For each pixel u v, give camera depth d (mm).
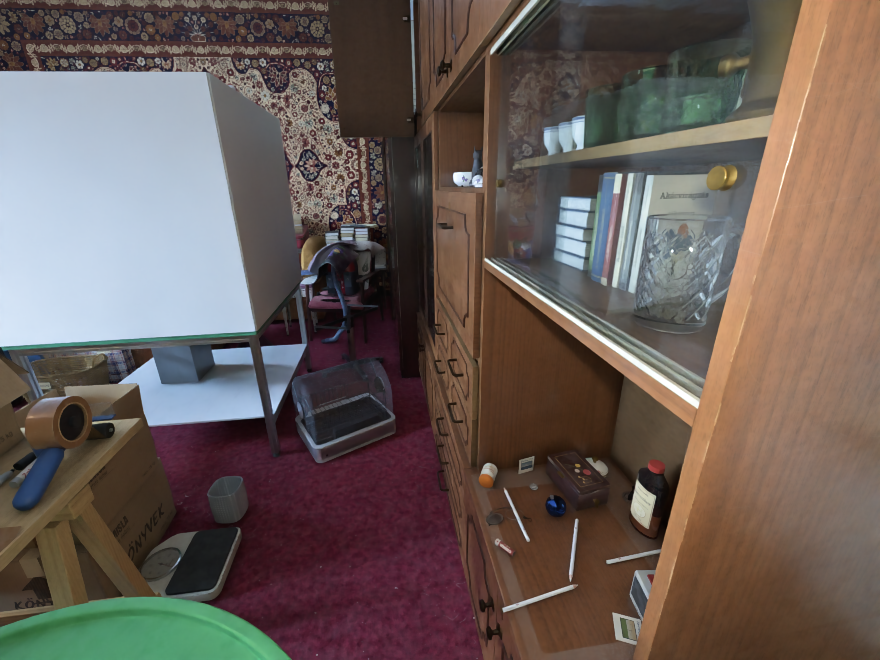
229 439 2129
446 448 1522
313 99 4006
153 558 1393
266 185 1995
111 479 1263
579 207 781
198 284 1623
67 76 1331
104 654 371
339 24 1985
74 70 3680
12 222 1464
